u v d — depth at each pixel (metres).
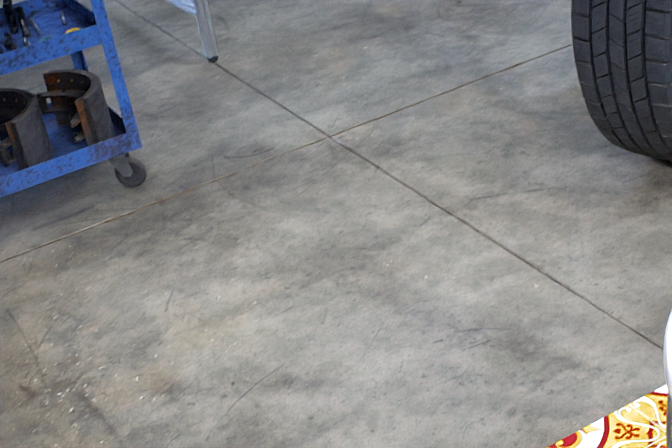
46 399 2.466
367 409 2.269
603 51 2.535
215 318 2.652
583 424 2.132
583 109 3.360
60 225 3.204
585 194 2.906
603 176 2.977
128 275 2.893
